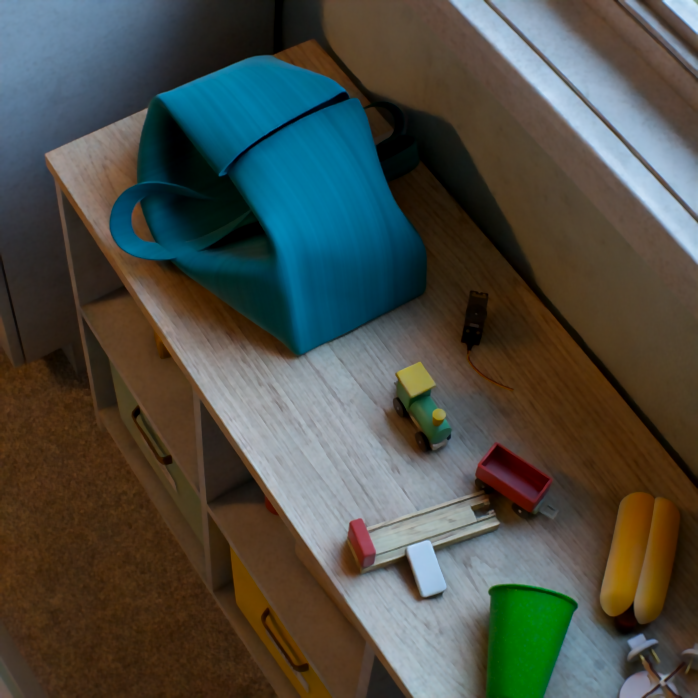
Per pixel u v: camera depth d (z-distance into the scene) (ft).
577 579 4.362
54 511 6.611
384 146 5.156
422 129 5.271
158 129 4.835
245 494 5.515
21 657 6.180
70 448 6.805
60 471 6.732
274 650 5.939
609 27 4.417
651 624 4.288
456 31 4.639
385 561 4.319
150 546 6.546
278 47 6.094
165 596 6.410
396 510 4.462
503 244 5.124
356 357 4.772
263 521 5.455
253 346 4.771
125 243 4.859
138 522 6.611
